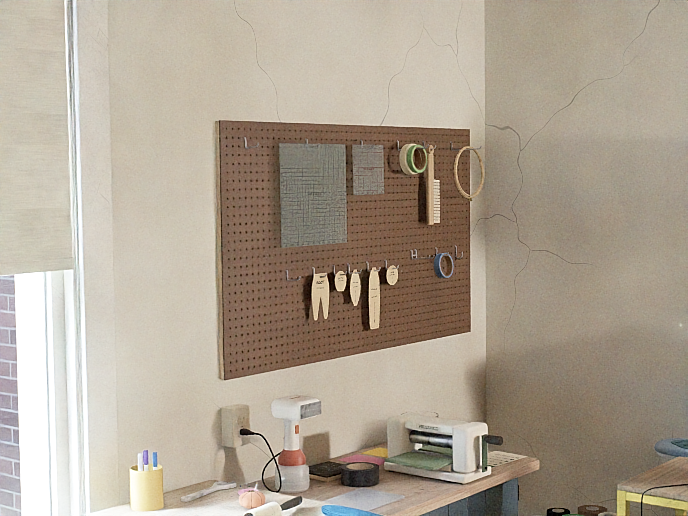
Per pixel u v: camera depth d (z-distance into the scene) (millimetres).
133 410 3364
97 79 3207
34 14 3071
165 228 3435
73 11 3155
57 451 3223
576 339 4513
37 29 3078
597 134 4412
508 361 4701
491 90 4678
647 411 4353
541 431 4628
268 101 3749
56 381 3213
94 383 3232
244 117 3669
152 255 3400
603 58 4380
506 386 4713
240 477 3705
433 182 4336
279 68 3783
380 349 4196
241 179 3636
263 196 3713
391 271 4179
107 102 3236
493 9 4651
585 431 4512
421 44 4364
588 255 4462
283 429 3851
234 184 3613
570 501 4568
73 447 3232
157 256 3415
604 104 4388
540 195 4572
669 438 4307
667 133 4245
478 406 4734
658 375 4319
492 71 4670
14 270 3037
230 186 3600
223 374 3612
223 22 3587
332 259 3979
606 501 4475
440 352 4519
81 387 3221
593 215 4440
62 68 3142
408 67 4307
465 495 3609
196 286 3536
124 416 3340
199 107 3523
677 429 4286
